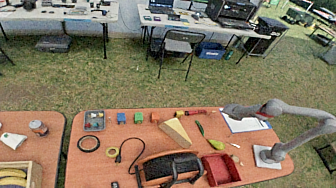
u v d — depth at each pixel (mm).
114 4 2303
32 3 1795
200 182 841
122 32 2948
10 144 759
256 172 927
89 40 2785
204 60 2963
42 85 1968
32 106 1734
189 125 1080
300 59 3804
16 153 768
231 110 936
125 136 952
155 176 626
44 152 804
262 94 2581
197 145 990
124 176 801
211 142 988
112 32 2917
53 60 2306
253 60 3289
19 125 873
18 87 1880
